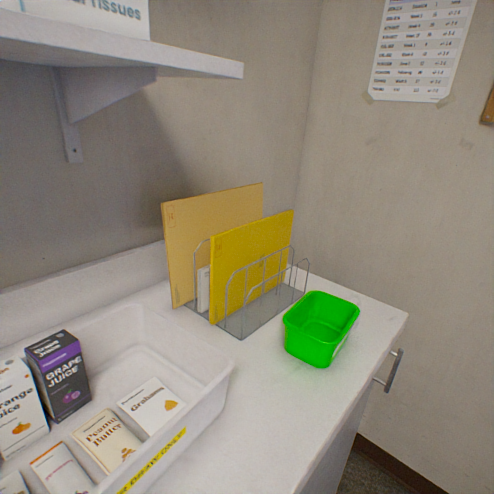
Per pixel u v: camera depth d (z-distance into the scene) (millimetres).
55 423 422
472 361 965
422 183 903
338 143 1022
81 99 467
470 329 940
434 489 1186
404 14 808
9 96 456
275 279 770
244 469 390
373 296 1109
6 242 514
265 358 563
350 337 634
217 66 381
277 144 987
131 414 434
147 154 654
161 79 623
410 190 929
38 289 552
